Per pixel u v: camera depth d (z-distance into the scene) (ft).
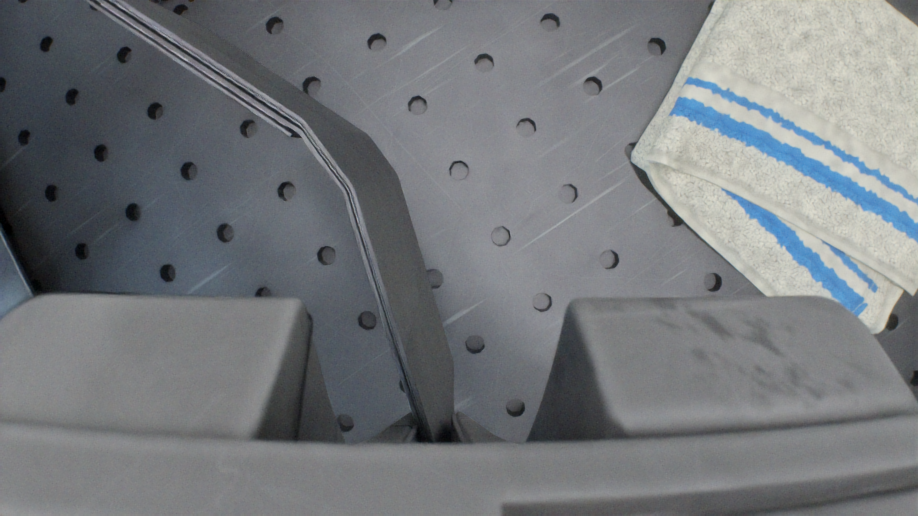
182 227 1.382
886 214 1.211
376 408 1.373
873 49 1.198
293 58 1.357
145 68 1.375
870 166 1.209
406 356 0.380
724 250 1.295
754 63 1.210
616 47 1.321
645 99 1.321
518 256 1.346
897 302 1.304
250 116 1.366
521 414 1.361
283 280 1.374
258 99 0.387
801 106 1.213
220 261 1.380
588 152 1.332
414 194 1.353
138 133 1.381
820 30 1.205
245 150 1.369
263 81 0.431
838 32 1.202
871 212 1.215
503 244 1.386
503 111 1.338
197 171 1.376
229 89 0.390
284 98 0.407
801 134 1.215
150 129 1.379
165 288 1.389
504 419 1.360
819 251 1.254
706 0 1.306
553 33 1.327
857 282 1.247
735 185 1.248
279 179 1.367
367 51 1.348
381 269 0.379
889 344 1.308
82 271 1.399
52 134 1.393
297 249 1.370
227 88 0.391
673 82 1.317
